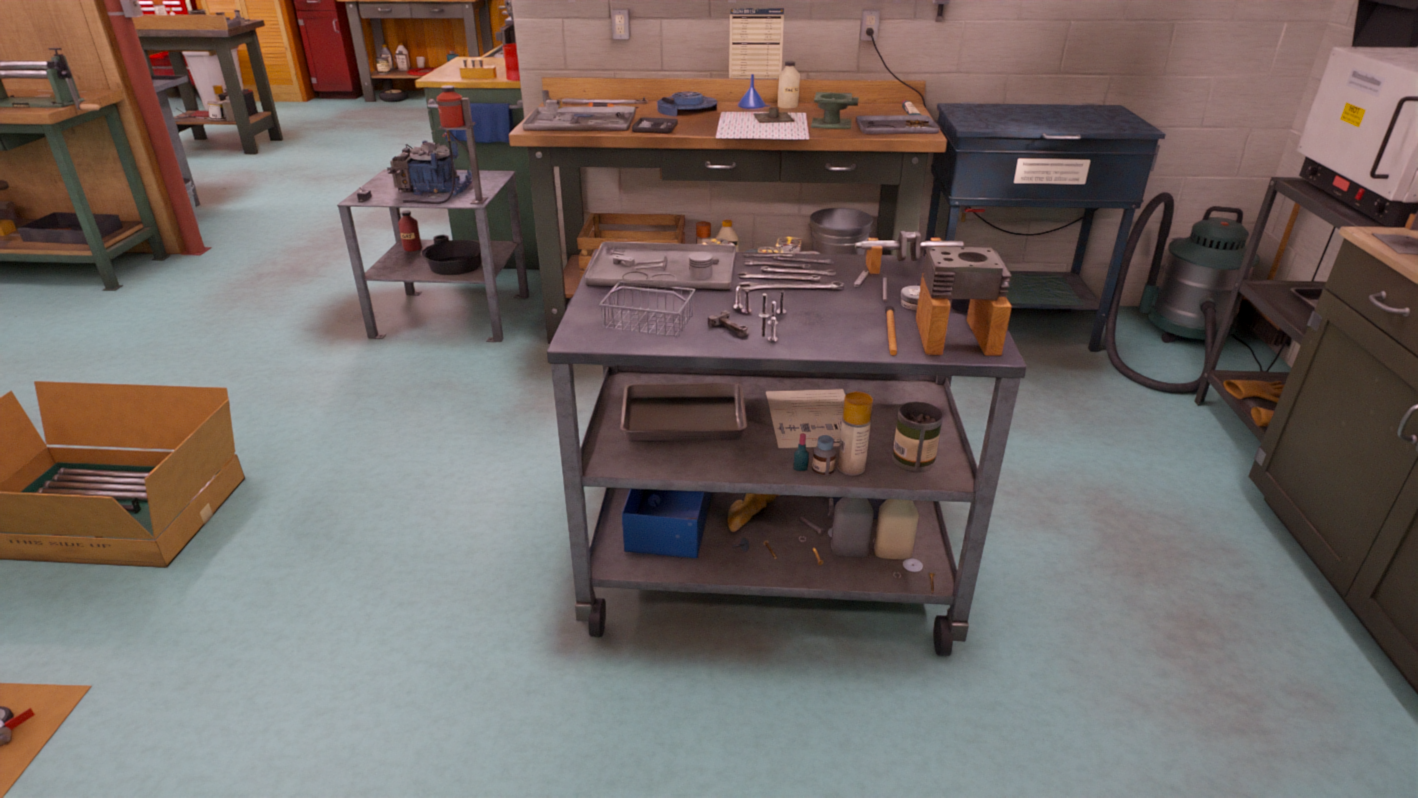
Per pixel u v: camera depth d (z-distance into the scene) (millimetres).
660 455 2147
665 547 2293
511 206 3892
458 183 3553
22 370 3547
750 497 2409
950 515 2705
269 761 1965
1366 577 2192
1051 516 2698
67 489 2782
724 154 3237
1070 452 2996
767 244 3984
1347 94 2531
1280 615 2332
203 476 2667
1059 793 1884
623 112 3475
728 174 3275
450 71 4158
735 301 2050
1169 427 3127
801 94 3610
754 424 2266
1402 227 2376
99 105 4048
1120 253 3398
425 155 3519
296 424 3182
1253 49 3411
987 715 2060
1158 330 3793
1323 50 3359
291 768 1949
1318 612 2340
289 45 7568
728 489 2017
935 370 1792
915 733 2018
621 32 3511
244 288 4247
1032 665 2190
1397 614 2094
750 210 3907
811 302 2042
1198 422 3155
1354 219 2477
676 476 2072
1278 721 2040
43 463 2872
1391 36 2888
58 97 3844
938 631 2201
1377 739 1996
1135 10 3372
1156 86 3508
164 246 4606
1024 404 3270
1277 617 2325
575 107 3475
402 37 7958
